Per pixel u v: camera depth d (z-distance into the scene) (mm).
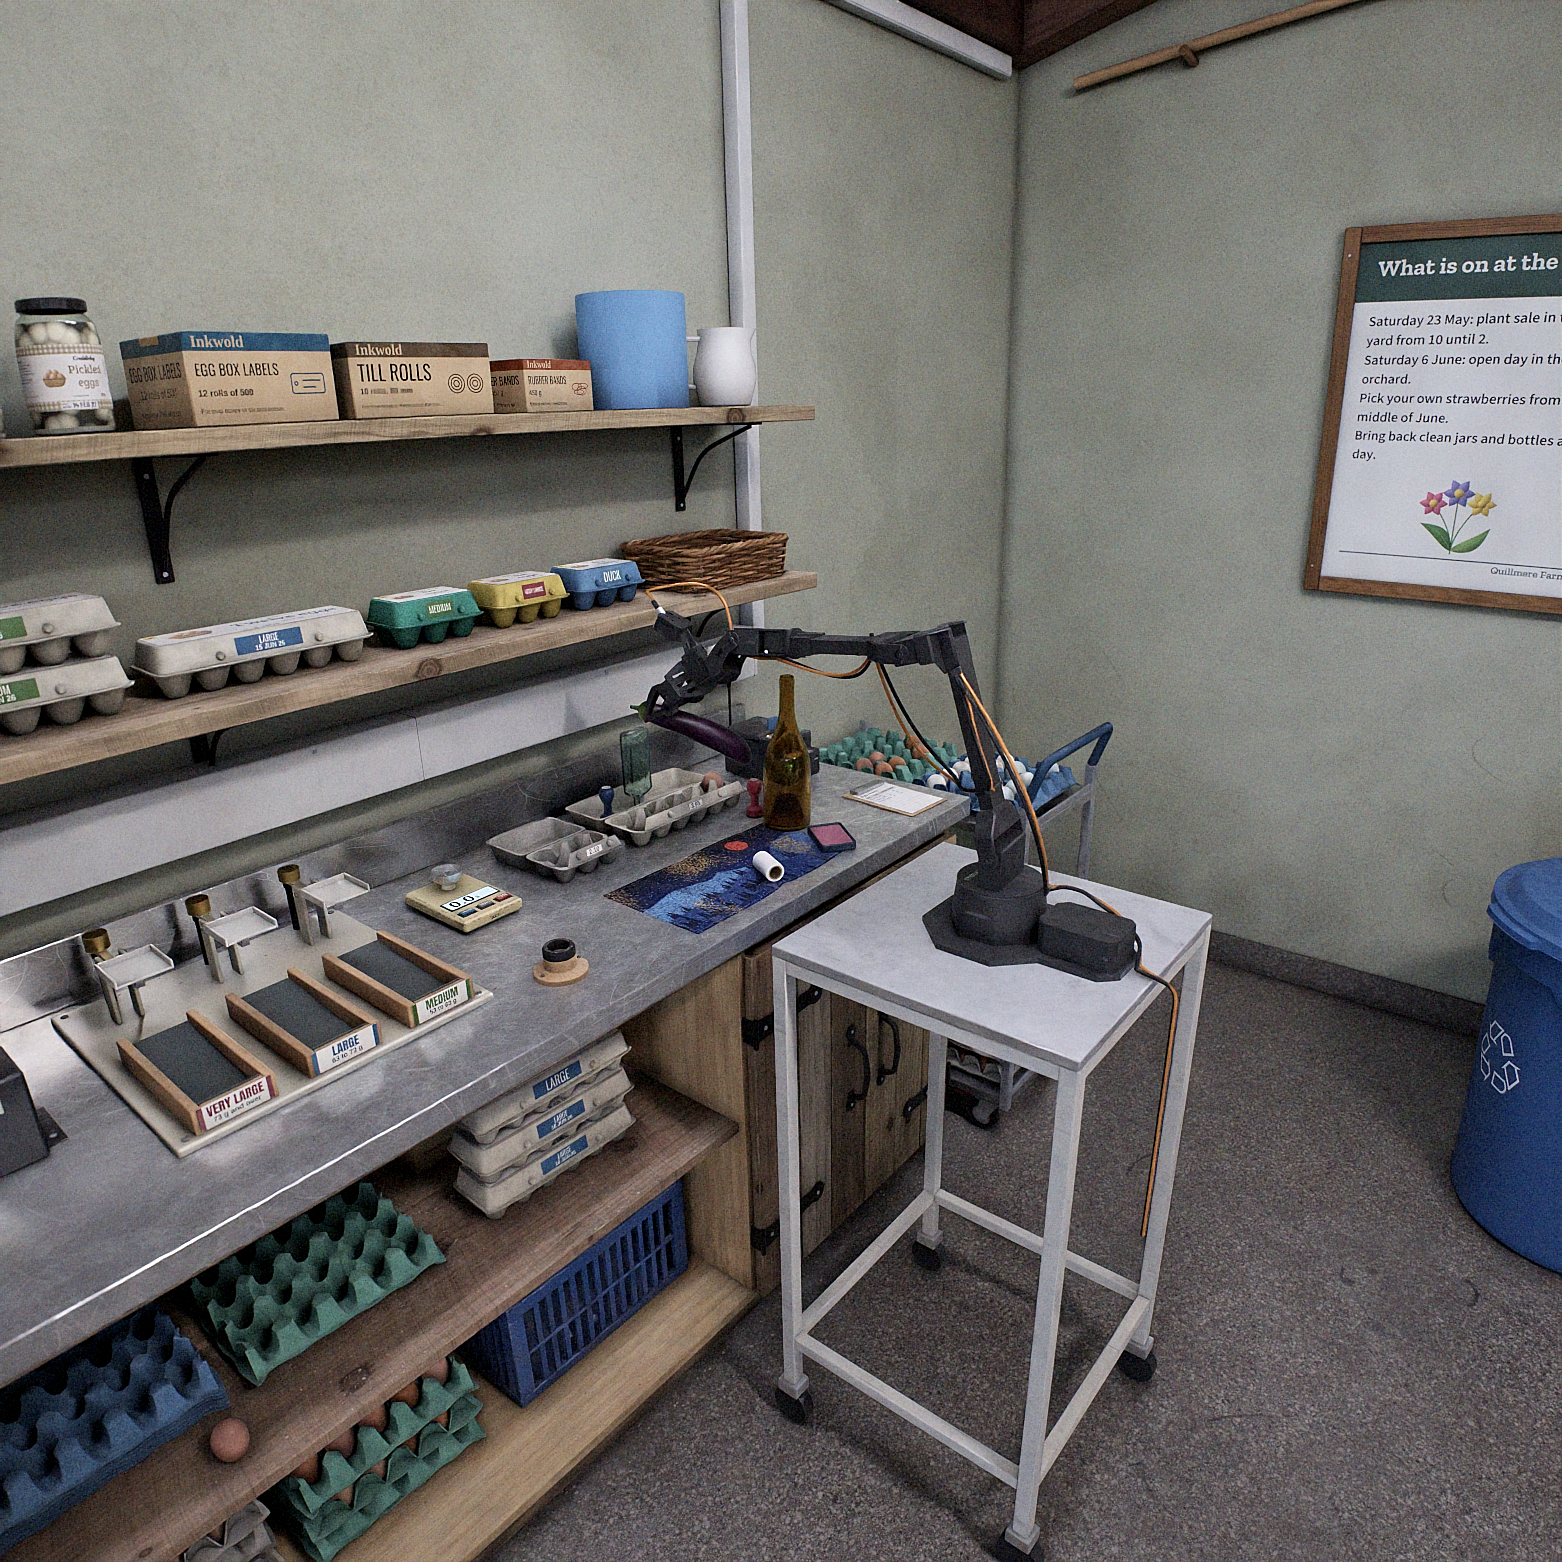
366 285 1575
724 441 2063
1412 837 2783
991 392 3080
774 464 2395
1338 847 2917
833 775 2269
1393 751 2756
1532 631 2475
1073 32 2683
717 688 2397
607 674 2027
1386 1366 1840
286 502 1552
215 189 1380
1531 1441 1676
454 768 1796
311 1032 1323
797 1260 1676
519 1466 1602
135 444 1140
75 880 1356
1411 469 2530
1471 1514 1566
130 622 1415
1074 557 3180
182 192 1349
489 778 1950
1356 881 2910
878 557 2793
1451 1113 2505
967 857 1751
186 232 1364
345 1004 1342
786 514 2463
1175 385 2851
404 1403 1534
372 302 1589
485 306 1742
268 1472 1198
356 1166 1148
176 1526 1130
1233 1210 2235
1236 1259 2103
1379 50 2330
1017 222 2995
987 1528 1597
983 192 2840
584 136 1820
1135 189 2766
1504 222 2256
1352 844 2890
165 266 1354
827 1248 2175
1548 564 2400
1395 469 2552
